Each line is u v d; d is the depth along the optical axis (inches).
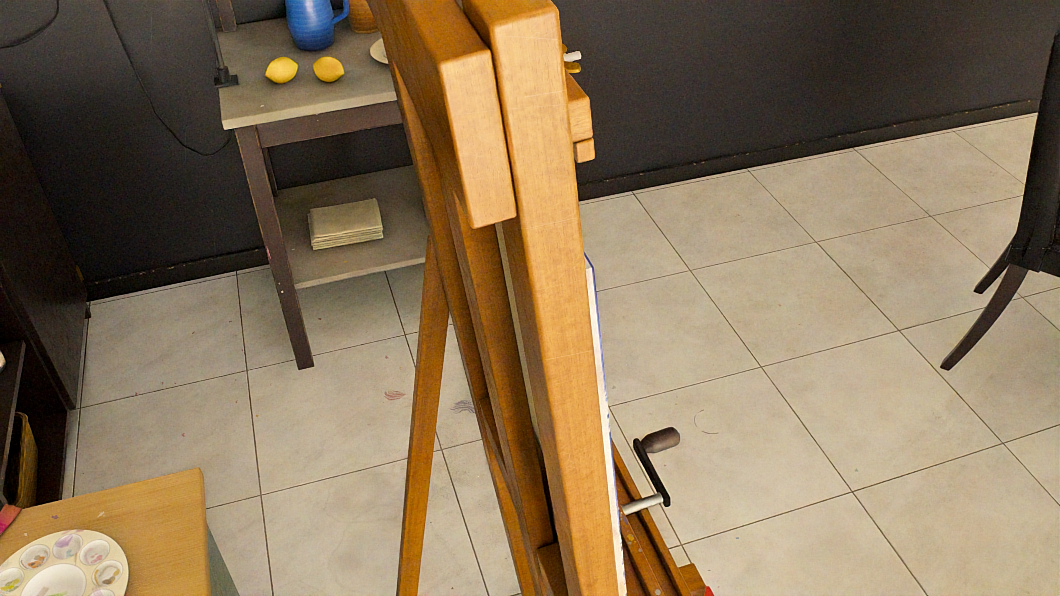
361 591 74.37
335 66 77.51
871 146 127.74
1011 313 99.60
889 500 80.40
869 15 114.14
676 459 84.64
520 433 31.86
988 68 126.62
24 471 74.26
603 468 20.48
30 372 81.12
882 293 102.66
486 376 32.26
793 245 109.94
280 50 84.10
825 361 94.33
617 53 106.17
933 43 120.46
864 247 109.41
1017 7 121.09
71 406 85.55
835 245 109.81
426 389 44.94
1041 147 74.51
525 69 13.46
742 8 107.61
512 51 13.20
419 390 44.82
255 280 106.50
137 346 97.95
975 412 88.39
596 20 102.56
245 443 87.01
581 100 21.56
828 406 89.41
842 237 111.05
